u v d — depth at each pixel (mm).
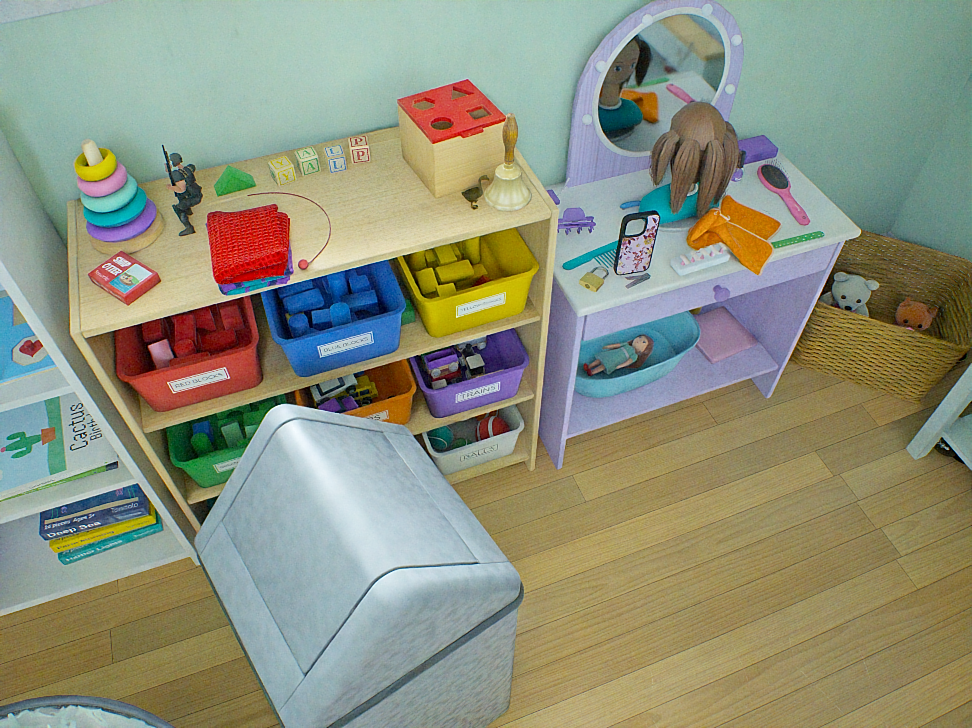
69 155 1267
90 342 1148
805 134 1907
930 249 2080
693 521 1848
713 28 1502
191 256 1212
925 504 1873
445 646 1035
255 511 1017
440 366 1669
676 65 1539
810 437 2003
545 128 1599
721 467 1946
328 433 1038
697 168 1437
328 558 918
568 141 1647
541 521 1850
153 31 1172
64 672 1613
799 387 2110
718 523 1844
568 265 1521
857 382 2111
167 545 1732
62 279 1293
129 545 1731
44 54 1135
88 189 1139
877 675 1607
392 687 1006
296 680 938
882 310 2275
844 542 1809
